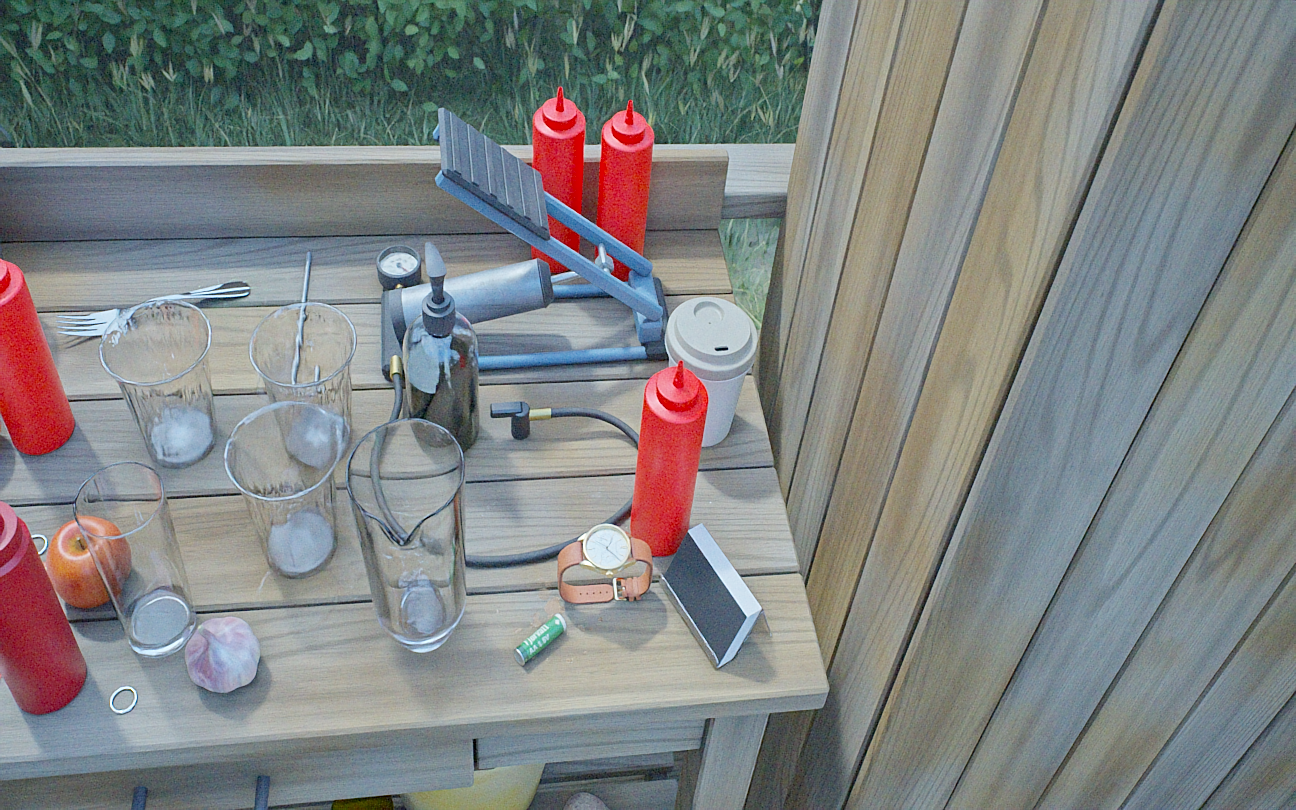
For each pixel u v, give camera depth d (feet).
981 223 2.692
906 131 3.132
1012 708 3.487
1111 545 2.982
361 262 4.043
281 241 4.074
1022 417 2.591
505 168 3.495
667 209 4.240
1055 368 2.498
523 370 3.784
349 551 3.270
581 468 3.542
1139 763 3.869
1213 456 2.790
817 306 3.982
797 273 4.212
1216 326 2.483
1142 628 3.283
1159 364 2.538
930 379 3.019
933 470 3.017
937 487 2.994
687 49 12.196
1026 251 2.479
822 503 3.992
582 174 3.912
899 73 3.170
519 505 3.430
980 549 2.910
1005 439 2.638
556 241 3.538
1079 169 2.255
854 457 3.641
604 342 3.902
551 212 3.702
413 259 3.967
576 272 3.618
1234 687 3.603
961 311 2.816
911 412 3.164
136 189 3.871
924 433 3.070
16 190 3.810
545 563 3.306
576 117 3.772
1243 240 2.329
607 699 3.049
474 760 3.350
